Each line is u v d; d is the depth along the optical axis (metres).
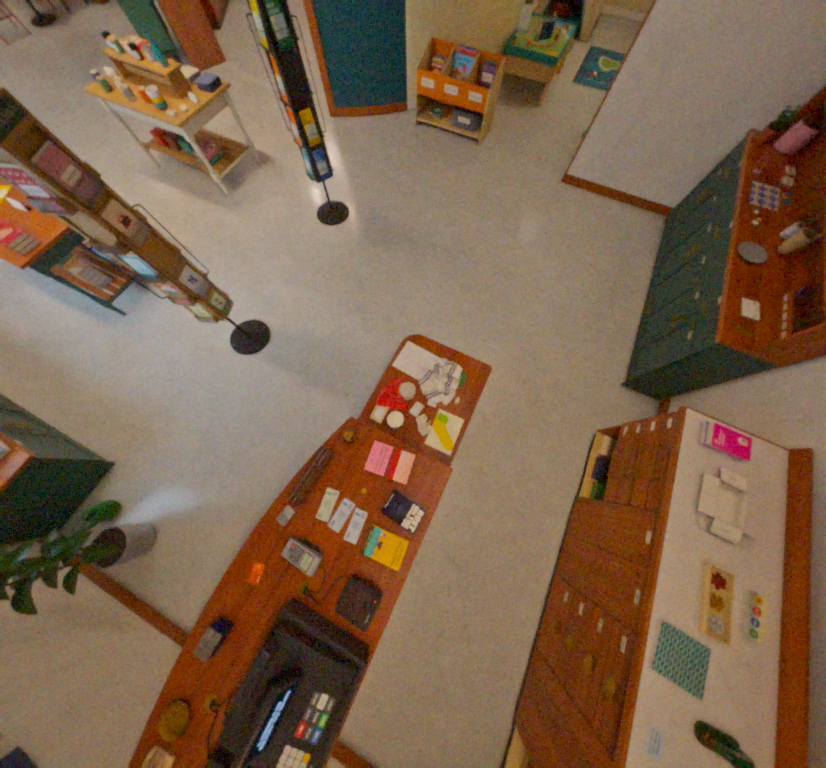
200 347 2.589
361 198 3.230
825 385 1.408
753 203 2.012
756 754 1.046
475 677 1.811
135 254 1.469
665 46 2.194
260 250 2.971
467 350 2.589
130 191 3.254
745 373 1.775
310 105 2.212
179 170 3.374
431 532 2.088
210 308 1.987
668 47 2.191
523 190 3.283
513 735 1.642
